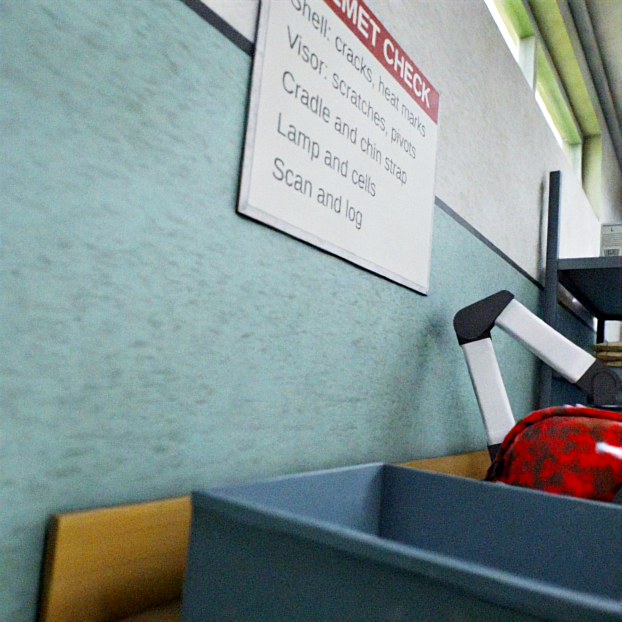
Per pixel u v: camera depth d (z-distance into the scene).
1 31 0.411
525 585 0.263
